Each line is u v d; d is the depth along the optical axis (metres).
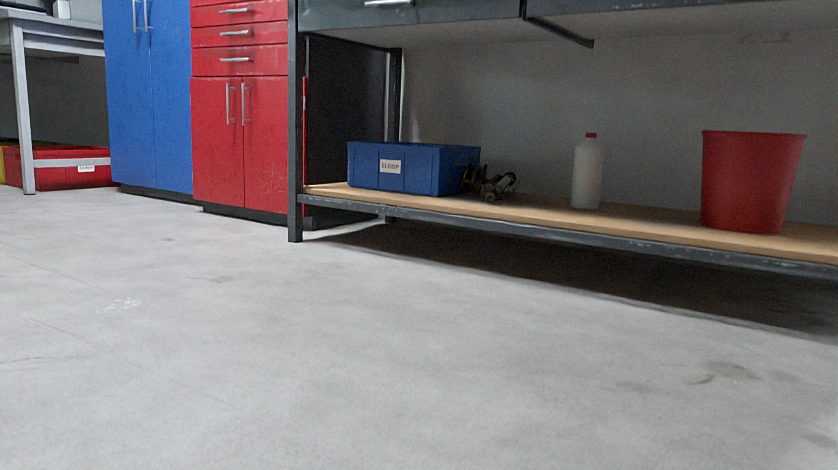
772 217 1.511
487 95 2.377
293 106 2.036
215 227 2.357
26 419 0.854
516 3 1.548
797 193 1.842
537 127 2.279
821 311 1.549
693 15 1.478
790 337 1.338
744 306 1.566
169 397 0.938
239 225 2.420
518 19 1.632
